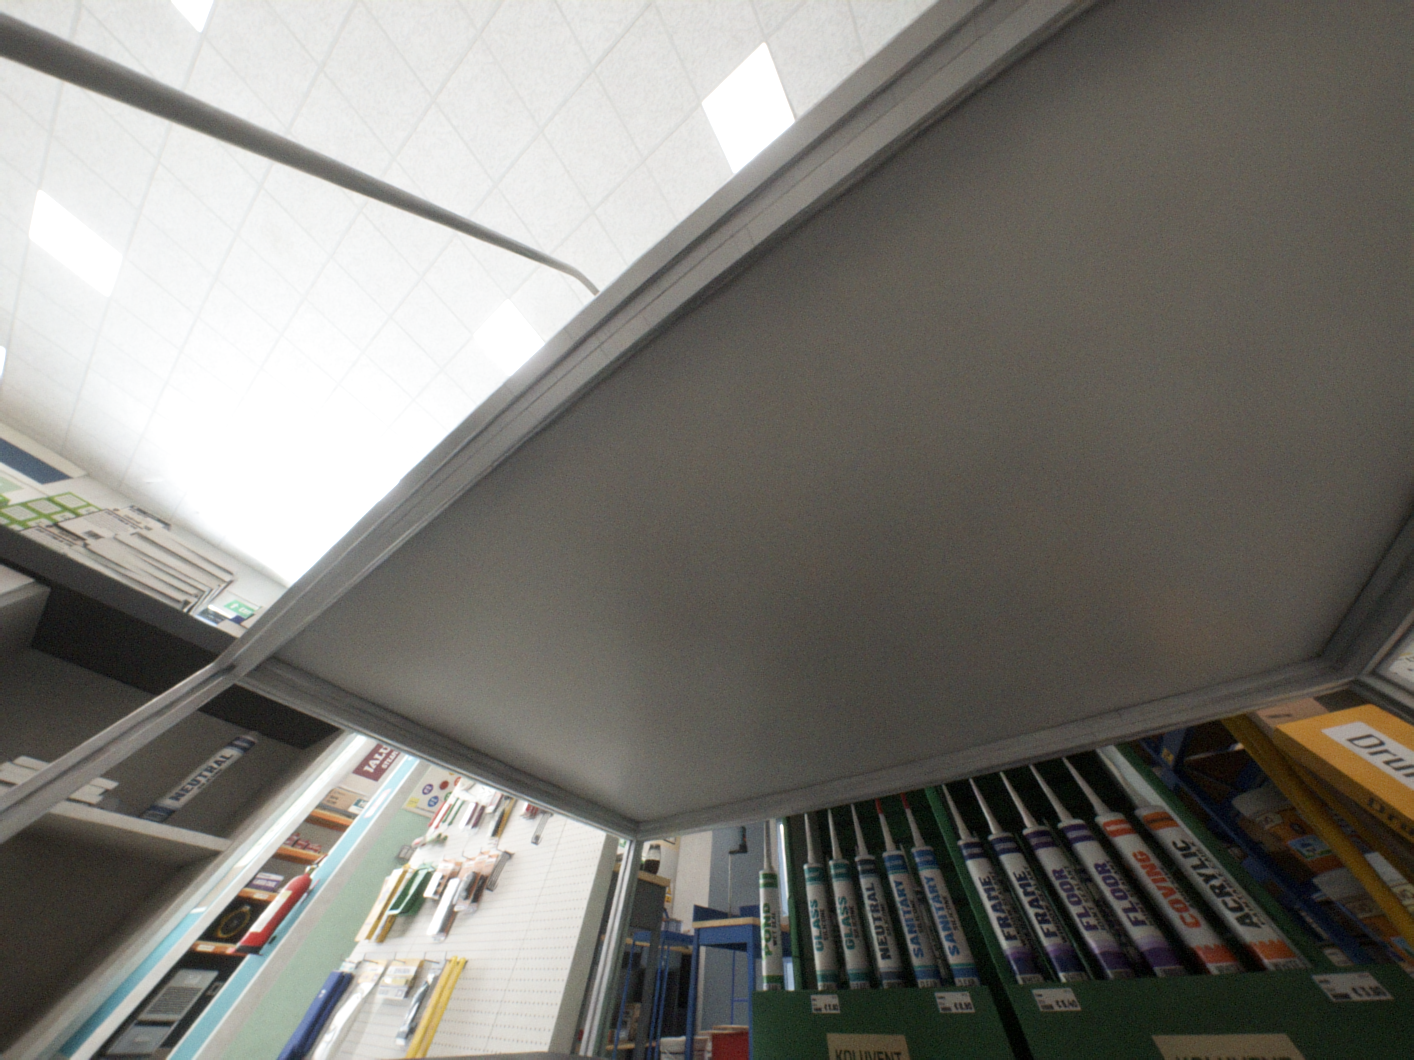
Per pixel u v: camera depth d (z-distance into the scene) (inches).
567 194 103.40
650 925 55.60
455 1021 45.16
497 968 47.80
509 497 13.27
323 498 165.74
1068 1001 18.17
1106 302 9.48
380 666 19.92
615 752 25.98
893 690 20.83
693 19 84.00
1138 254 8.84
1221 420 11.33
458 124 94.50
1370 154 7.63
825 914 27.08
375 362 130.58
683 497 13.24
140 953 121.52
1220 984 16.22
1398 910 22.86
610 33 85.29
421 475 11.12
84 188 100.68
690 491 13.09
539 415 10.01
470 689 21.18
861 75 6.26
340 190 102.17
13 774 22.02
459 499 13.33
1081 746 22.24
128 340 125.35
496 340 126.35
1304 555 14.72
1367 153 7.62
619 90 91.08
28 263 111.24
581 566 15.26
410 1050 42.54
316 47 85.88
